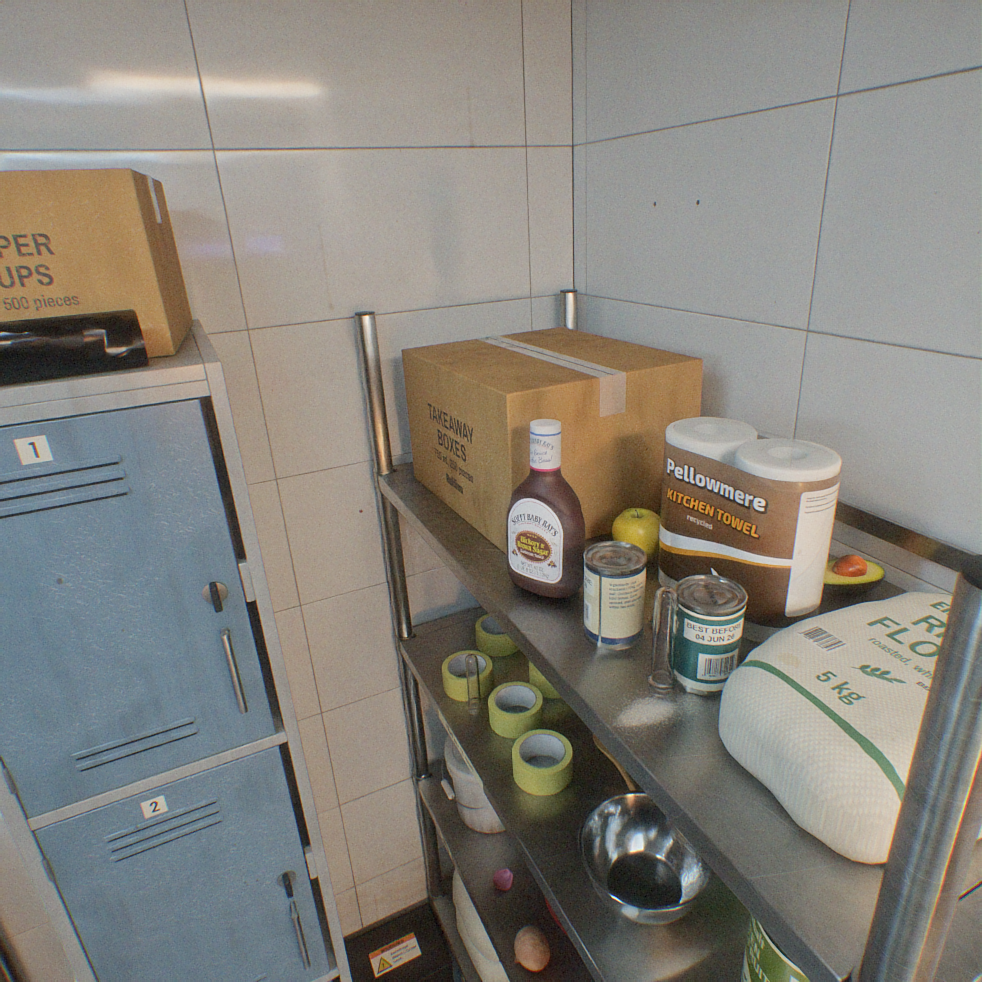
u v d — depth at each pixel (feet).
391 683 5.449
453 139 4.257
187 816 3.306
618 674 2.518
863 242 2.869
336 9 3.749
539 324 4.964
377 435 4.471
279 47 3.689
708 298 3.769
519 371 3.431
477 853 4.966
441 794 5.488
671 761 2.113
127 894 3.303
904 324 2.783
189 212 3.758
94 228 2.601
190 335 3.359
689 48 3.506
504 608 2.971
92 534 2.690
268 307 4.105
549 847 3.379
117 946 3.376
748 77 3.216
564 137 4.574
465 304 4.666
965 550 2.655
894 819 1.656
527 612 2.933
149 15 3.407
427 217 4.348
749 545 2.527
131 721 3.019
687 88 3.576
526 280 4.803
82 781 3.011
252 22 3.600
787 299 3.286
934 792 1.189
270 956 3.847
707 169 3.570
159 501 2.761
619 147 4.178
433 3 3.952
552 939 4.355
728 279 3.604
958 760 1.141
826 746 1.771
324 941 4.283
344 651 5.153
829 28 2.807
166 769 3.172
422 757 5.573
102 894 3.242
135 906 3.345
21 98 3.298
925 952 1.318
